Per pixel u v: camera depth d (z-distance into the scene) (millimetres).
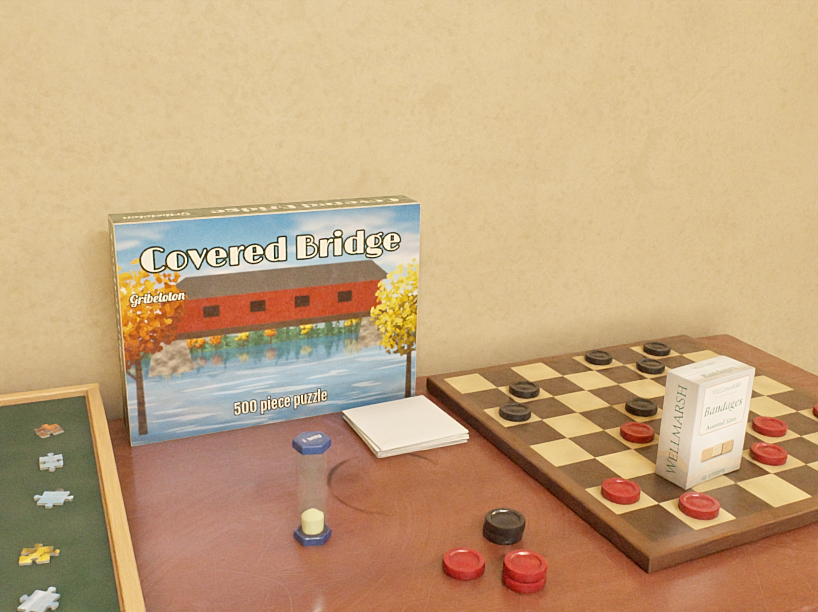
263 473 800
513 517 712
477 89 963
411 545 697
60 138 817
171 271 809
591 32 996
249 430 881
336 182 933
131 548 598
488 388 955
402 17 907
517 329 1078
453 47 938
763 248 1193
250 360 867
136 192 858
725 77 1085
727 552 697
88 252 857
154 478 787
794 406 928
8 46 779
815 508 735
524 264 1054
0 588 563
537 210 1038
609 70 1019
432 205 984
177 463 814
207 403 862
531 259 1055
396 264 904
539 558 657
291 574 657
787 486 767
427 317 1024
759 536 712
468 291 1035
